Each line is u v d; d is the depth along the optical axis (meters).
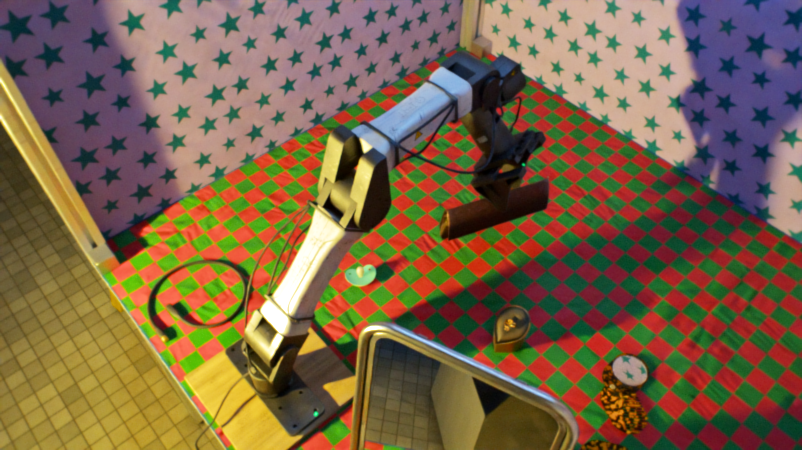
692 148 1.343
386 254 1.244
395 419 0.797
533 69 1.577
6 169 2.478
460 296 1.182
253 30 1.210
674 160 1.394
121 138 1.154
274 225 1.291
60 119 1.054
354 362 1.096
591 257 1.240
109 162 1.167
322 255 0.909
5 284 2.134
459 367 0.682
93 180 1.166
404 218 1.303
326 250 0.906
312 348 1.103
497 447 0.731
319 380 1.065
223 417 1.024
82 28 0.991
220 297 1.180
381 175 0.851
